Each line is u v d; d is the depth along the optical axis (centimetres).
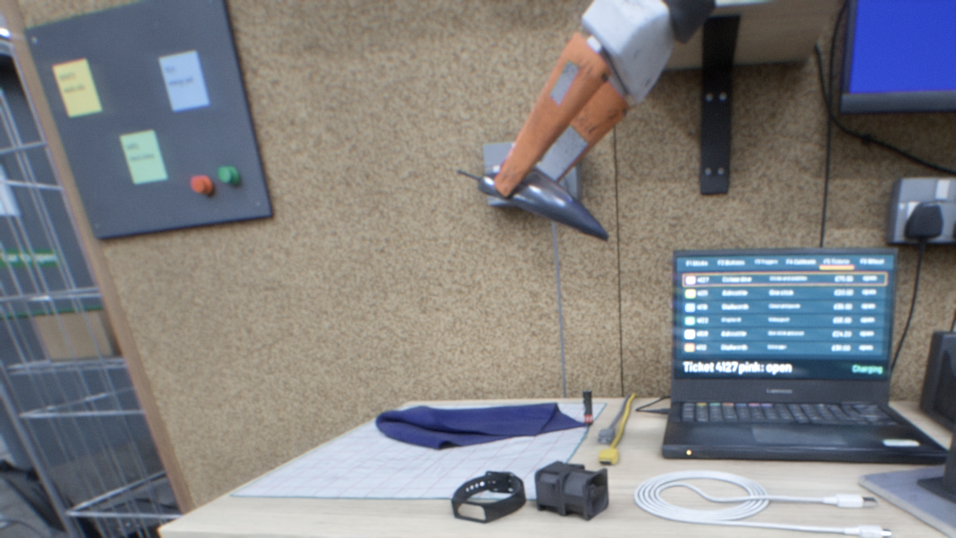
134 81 84.9
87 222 98.2
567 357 97.6
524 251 90.5
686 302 79.2
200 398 112.1
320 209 91.7
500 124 82.3
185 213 93.9
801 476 57.6
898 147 76.1
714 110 77.0
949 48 63.2
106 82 85.5
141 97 85.9
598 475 50.5
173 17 79.9
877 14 62.9
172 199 93.1
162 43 81.8
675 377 81.6
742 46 67.8
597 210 86.1
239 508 55.9
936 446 59.8
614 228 87.0
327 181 89.5
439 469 63.9
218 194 91.6
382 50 79.7
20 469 190.9
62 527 204.5
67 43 83.5
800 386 79.2
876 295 75.0
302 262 96.3
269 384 108.3
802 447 60.7
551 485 49.4
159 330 106.4
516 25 76.0
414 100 82.3
